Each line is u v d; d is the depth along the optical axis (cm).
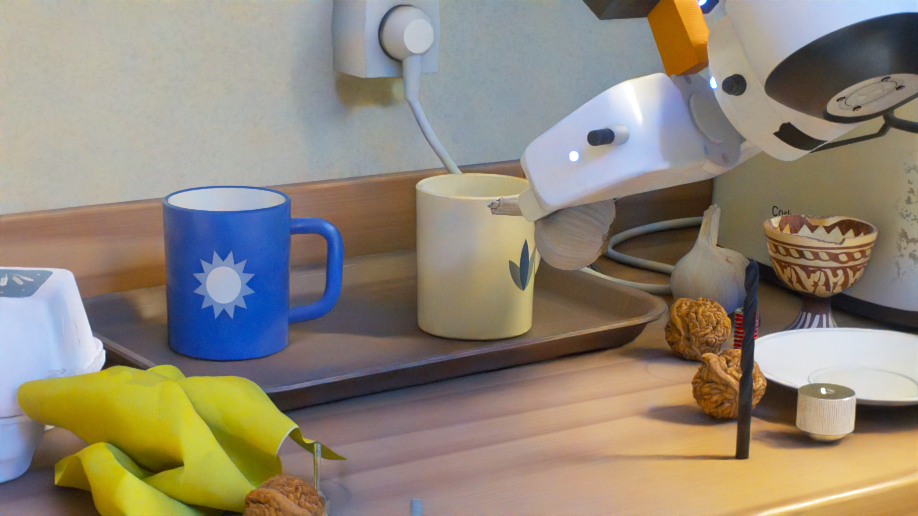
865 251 126.5
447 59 147.1
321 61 141.3
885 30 91.0
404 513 97.8
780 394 117.8
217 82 137.2
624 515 98.0
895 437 110.4
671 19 109.5
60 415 96.9
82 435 98.0
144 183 135.8
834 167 134.5
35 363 100.1
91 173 133.5
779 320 134.1
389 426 110.9
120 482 92.1
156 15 133.6
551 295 137.9
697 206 161.4
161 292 131.1
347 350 124.2
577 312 134.0
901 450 108.2
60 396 96.1
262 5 137.8
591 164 103.8
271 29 138.6
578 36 153.2
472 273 125.1
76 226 132.0
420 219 126.7
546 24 151.3
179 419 93.1
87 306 127.4
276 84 139.7
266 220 119.9
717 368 111.5
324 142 142.8
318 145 142.6
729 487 102.1
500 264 125.3
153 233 135.2
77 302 107.3
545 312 133.9
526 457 106.2
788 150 105.9
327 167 143.4
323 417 112.2
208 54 136.4
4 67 128.6
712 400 111.7
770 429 111.4
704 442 109.0
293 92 140.6
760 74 94.8
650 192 158.4
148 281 135.7
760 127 104.6
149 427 93.4
